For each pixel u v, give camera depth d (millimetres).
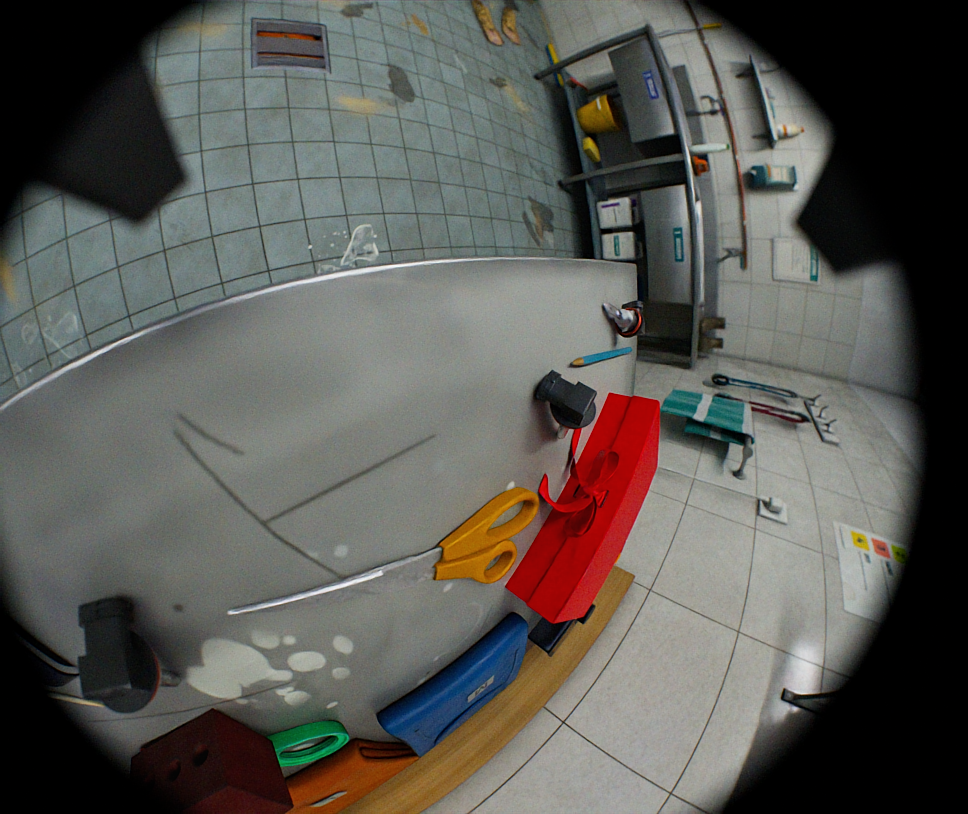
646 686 267
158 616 65
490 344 146
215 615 81
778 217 814
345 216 814
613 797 138
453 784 194
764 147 653
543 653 359
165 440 65
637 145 1042
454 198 1054
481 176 1106
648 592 414
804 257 781
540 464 210
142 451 60
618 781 156
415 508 139
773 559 340
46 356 325
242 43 341
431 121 870
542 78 1163
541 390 173
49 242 248
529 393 179
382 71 665
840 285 642
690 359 1313
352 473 112
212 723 69
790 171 599
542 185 1383
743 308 1249
